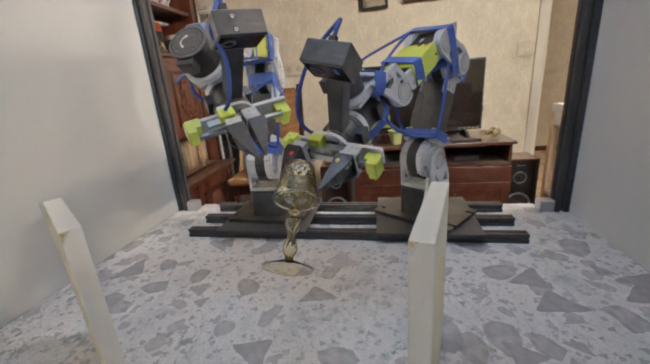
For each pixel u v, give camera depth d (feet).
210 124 1.573
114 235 2.359
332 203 2.792
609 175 1.970
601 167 2.043
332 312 1.582
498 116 7.316
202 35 1.509
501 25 6.767
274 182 2.585
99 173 2.244
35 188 1.835
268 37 2.205
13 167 1.728
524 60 6.904
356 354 1.332
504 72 7.028
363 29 7.160
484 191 6.539
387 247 2.135
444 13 6.846
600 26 2.032
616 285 1.607
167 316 1.650
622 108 1.853
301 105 7.673
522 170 6.883
